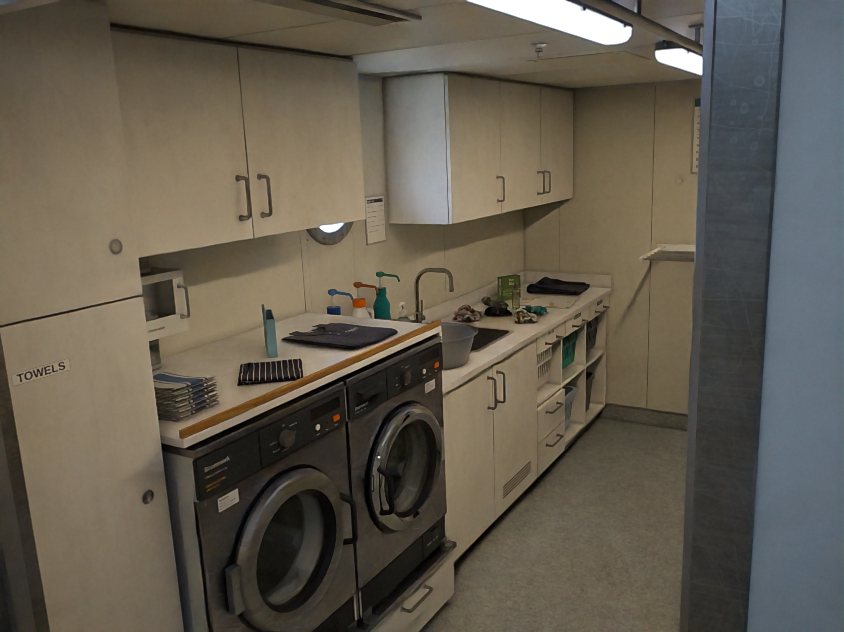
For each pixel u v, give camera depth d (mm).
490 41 2439
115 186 1636
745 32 405
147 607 1803
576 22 1740
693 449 520
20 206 1457
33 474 1524
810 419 433
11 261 1451
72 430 1593
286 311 3025
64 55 1511
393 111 3476
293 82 2441
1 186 1423
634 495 3906
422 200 3494
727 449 457
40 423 1529
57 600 1593
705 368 453
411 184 3507
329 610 2315
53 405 1550
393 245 3668
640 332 4768
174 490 1851
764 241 422
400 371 2553
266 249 2897
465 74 3504
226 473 1877
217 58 2156
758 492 456
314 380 2170
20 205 1457
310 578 2208
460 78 3401
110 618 1713
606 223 4735
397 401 2563
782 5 394
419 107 3402
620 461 4328
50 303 1527
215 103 2162
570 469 4248
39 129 1478
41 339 1516
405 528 2595
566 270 4937
